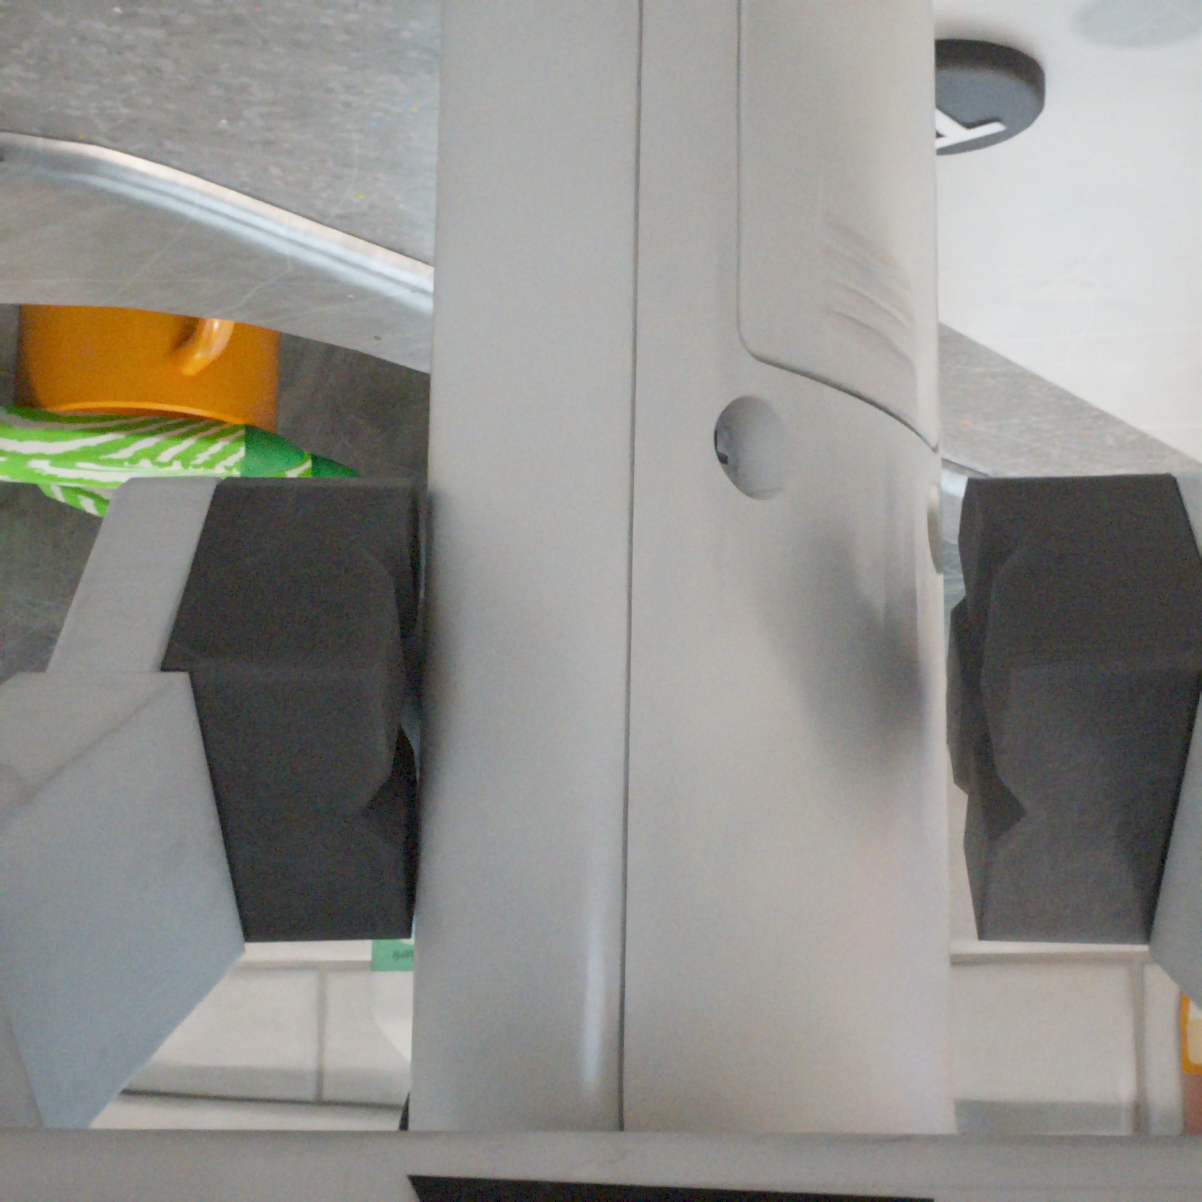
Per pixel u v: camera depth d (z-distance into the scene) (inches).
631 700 3.68
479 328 3.96
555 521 3.78
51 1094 3.54
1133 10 6.16
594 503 3.76
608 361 3.80
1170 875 3.72
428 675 3.94
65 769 3.29
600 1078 3.55
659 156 3.88
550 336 3.86
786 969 3.75
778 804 3.79
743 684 3.77
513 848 3.70
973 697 4.05
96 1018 3.58
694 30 3.94
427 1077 3.75
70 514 28.38
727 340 3.86
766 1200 2.23
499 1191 2.25
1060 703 3.51
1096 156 7.22
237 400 24.10
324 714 3.58
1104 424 13.09
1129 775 3.61
